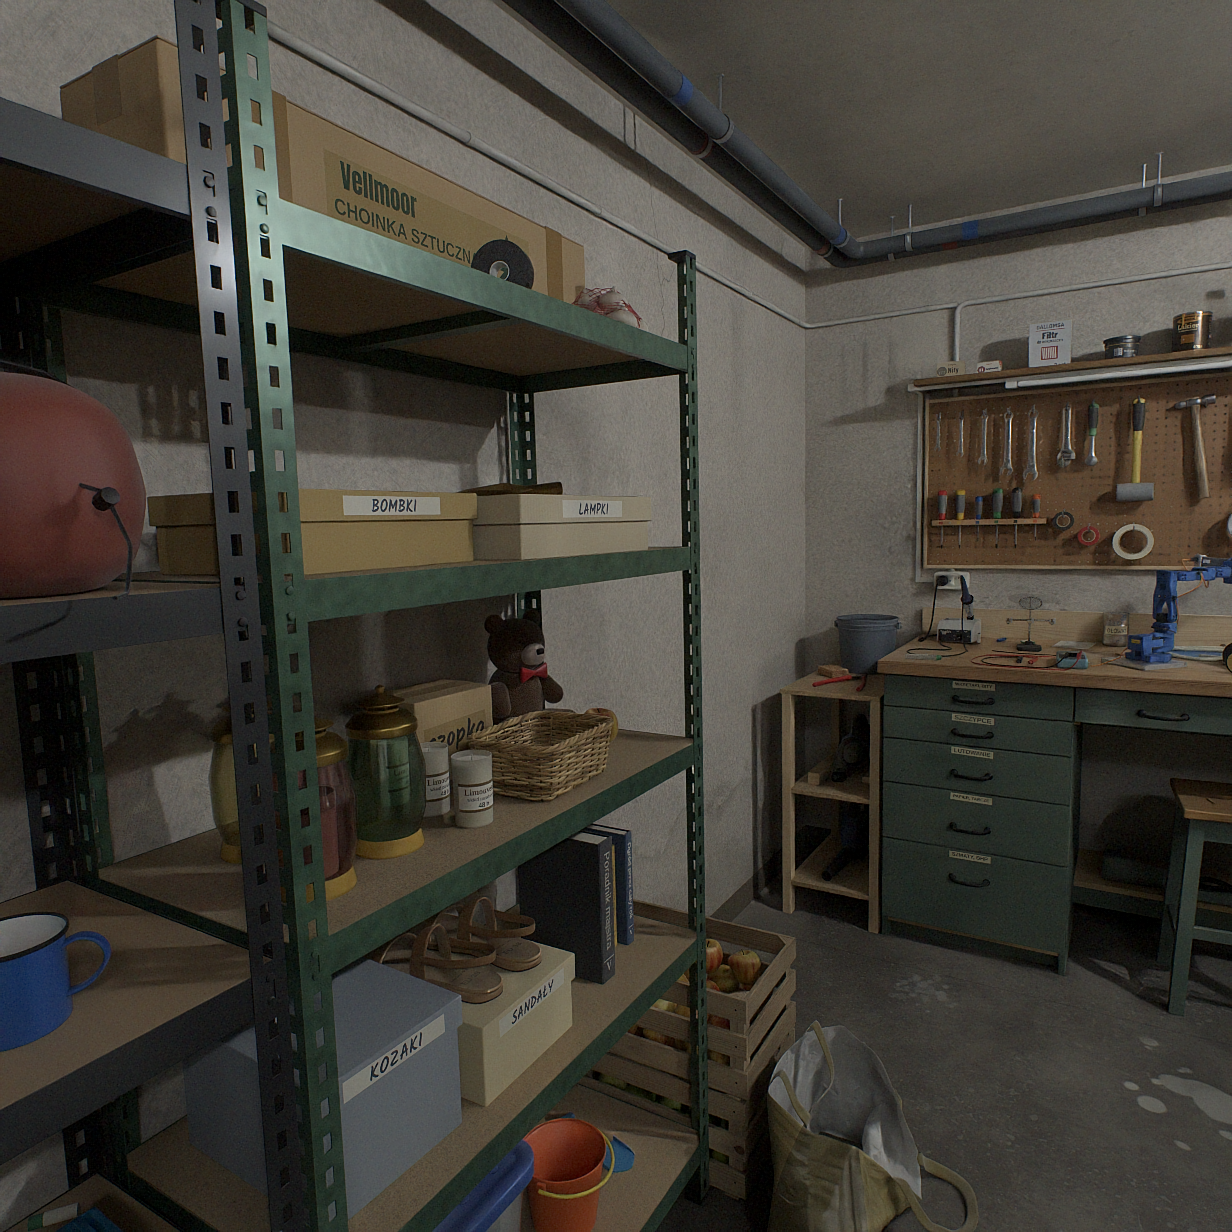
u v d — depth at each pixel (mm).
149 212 774
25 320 922
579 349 1442
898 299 3038
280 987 802
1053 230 2638
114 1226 808
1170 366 2502
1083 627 2825
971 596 2866
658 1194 1523
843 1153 1528
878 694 2669
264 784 779
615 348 1280
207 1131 1066
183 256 904
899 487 3107
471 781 1136
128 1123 1083
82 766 997
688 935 1611
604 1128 1692
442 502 1083
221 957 815
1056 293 2781
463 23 1575
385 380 1444
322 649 1352
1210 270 2565
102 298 1018
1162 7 1715
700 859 1592
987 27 1770
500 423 1708
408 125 1468
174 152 870
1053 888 2410
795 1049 1709
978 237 2683
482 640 1685
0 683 968
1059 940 2417
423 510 1052
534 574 1121
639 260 2153
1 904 945
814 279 3185
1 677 968
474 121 1610
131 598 670
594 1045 1294
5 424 605
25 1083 634
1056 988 2378
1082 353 2761
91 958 819
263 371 762
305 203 1011
